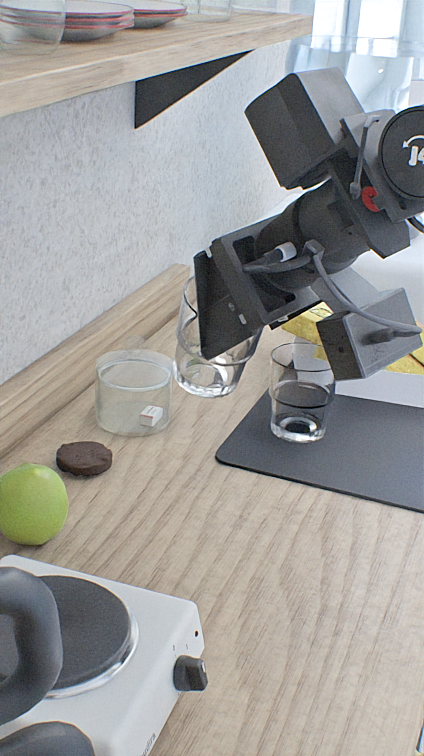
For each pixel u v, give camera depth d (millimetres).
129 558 860
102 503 937
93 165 1120
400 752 671
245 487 978
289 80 635
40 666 438
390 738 683
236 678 730
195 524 914
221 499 956
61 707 622
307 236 669
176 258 1421
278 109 645
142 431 1072
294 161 647
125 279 1269
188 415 1113
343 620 798
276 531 911
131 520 914
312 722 693
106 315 1213
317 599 822
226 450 1036
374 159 625
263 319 708
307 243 662
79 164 1089
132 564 852
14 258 1001
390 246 645
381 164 620
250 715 696
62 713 618
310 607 811
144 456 1023
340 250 661
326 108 637
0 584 412
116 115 1148
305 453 1040
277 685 725
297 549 886
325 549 888
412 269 1376
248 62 1535
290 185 670
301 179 665
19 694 442
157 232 1336
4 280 991
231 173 1568
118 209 1206
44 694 447
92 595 712
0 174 944
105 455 987
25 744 459
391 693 724
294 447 1050
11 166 959
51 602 430
